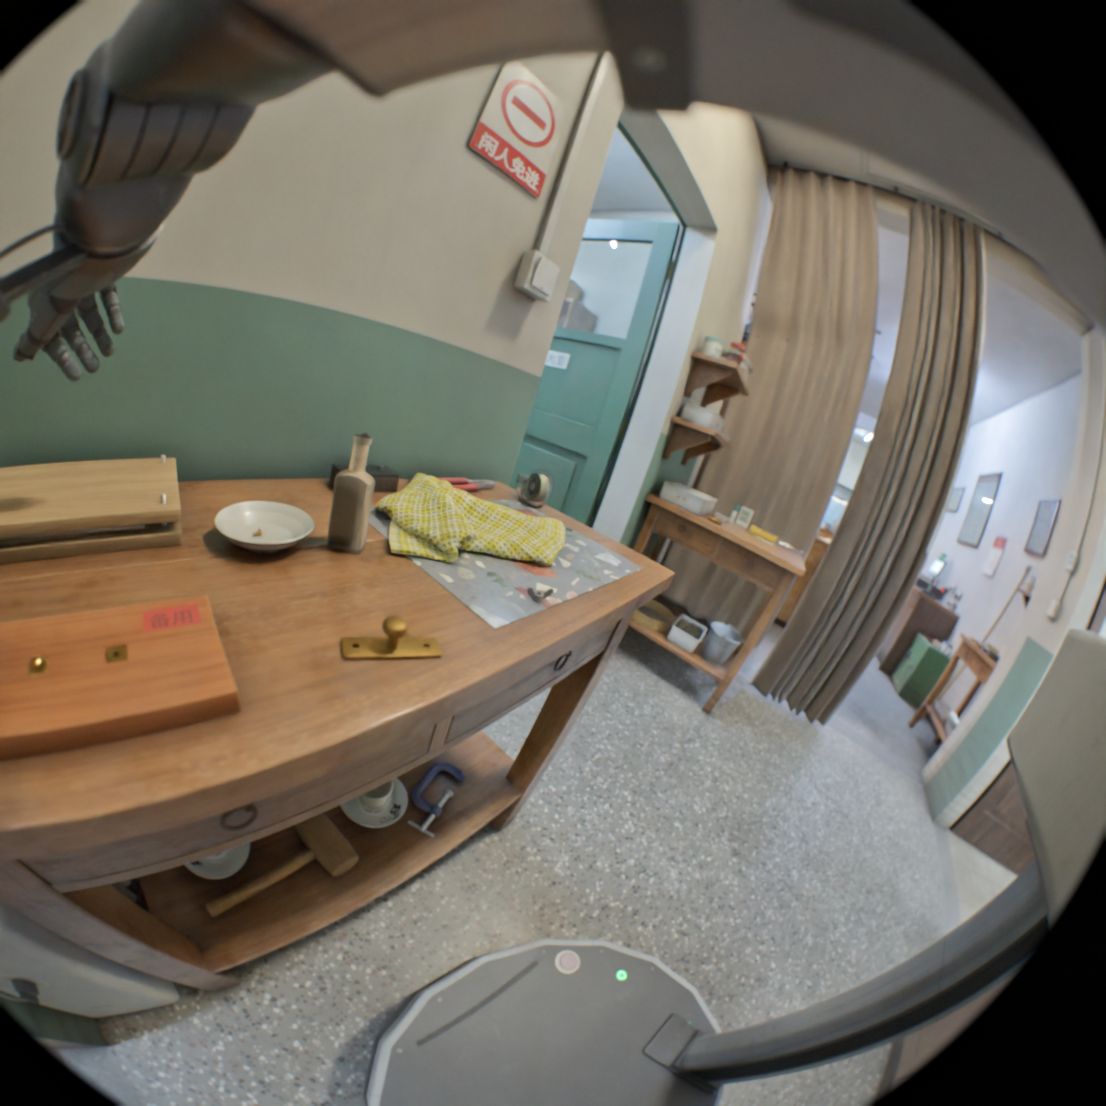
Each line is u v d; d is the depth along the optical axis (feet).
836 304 4.647
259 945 1.059
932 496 3.602
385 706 0.718
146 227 0.306
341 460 1.973
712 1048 0.575
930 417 3.447
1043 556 2.817
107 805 0.296
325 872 1.637
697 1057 0.569
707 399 5.751
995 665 3.036
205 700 0.512
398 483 2.160
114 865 0.382
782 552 4.744
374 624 0.954
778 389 5.983
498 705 1.336
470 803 2.431
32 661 0.340
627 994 1.125
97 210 0.210
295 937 1.192
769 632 8.872
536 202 1.961
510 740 3.966
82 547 0.706
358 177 1.252
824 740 4.828
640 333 4.948
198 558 0.938
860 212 3.433
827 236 4.090
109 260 0.307
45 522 0.594
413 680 0.812
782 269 5.036
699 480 7.487
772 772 4.050
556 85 1.461
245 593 0.884
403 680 0.803
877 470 4.244
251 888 1.297
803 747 4.616
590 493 5.829
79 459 0.984
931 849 2.154
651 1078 0.549
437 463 2.476
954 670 5.572
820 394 5.459
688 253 4.218
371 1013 1.164
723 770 4.035
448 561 1.388
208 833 0.575
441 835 2.128
